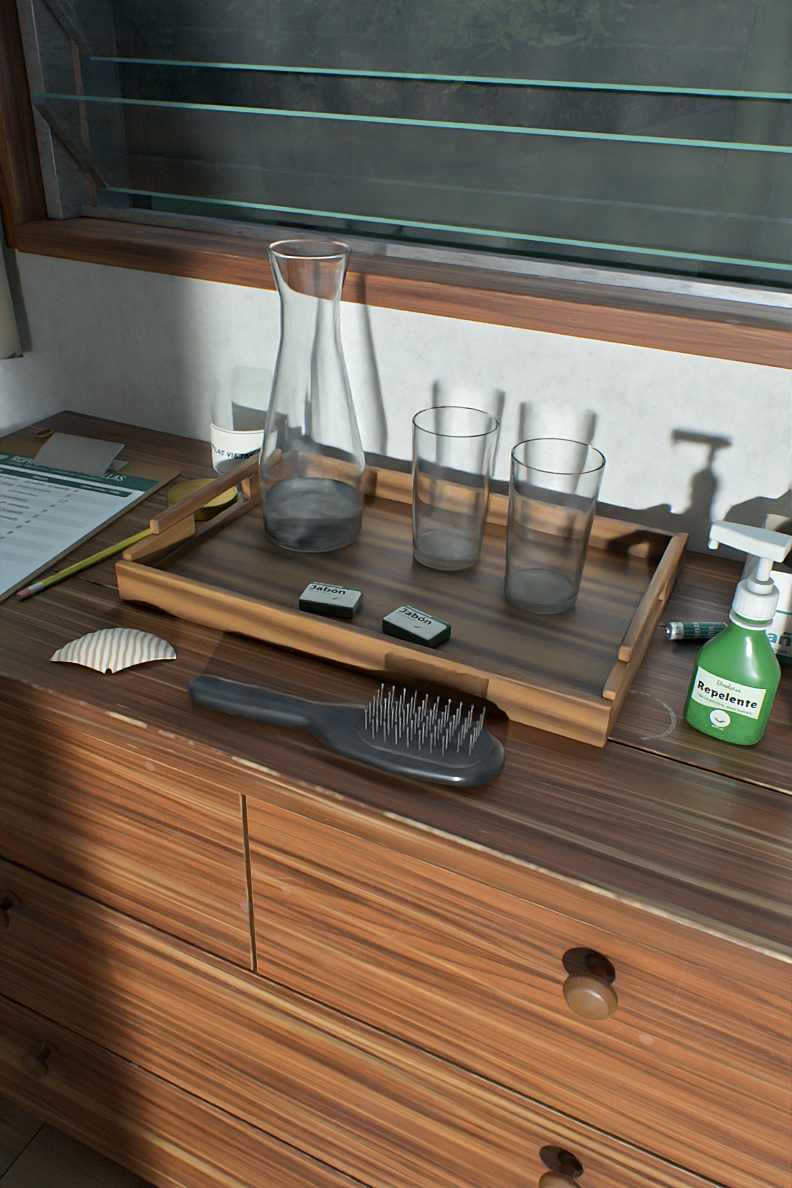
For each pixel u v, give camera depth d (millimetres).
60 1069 1043
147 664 721
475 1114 735
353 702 662
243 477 913
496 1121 727
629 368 862
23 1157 1234
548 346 886
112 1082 999
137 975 868
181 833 734
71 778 765
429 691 696
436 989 684
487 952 641
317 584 791
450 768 605
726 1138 623
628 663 669
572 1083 666
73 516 925
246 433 964
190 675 710
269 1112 879
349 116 880
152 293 1054
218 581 816
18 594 791
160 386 1110
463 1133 755
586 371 881
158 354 1089
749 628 619
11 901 897
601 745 651
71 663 719
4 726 773
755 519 876
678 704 698
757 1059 578
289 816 666
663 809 602
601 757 644
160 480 1005
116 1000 909
